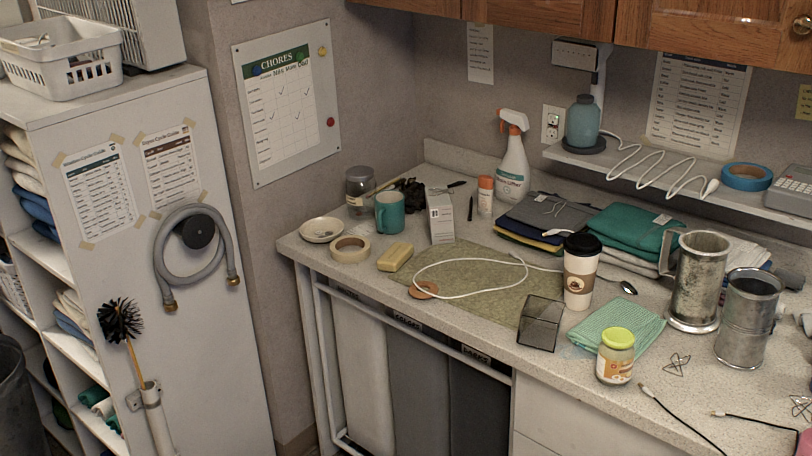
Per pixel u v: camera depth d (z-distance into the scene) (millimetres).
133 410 1824
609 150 1794
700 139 1713
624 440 1409
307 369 2280
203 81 1721
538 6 1498
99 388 2140
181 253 1824
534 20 1517
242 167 1838
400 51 2159
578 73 1859
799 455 1199
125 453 1999
